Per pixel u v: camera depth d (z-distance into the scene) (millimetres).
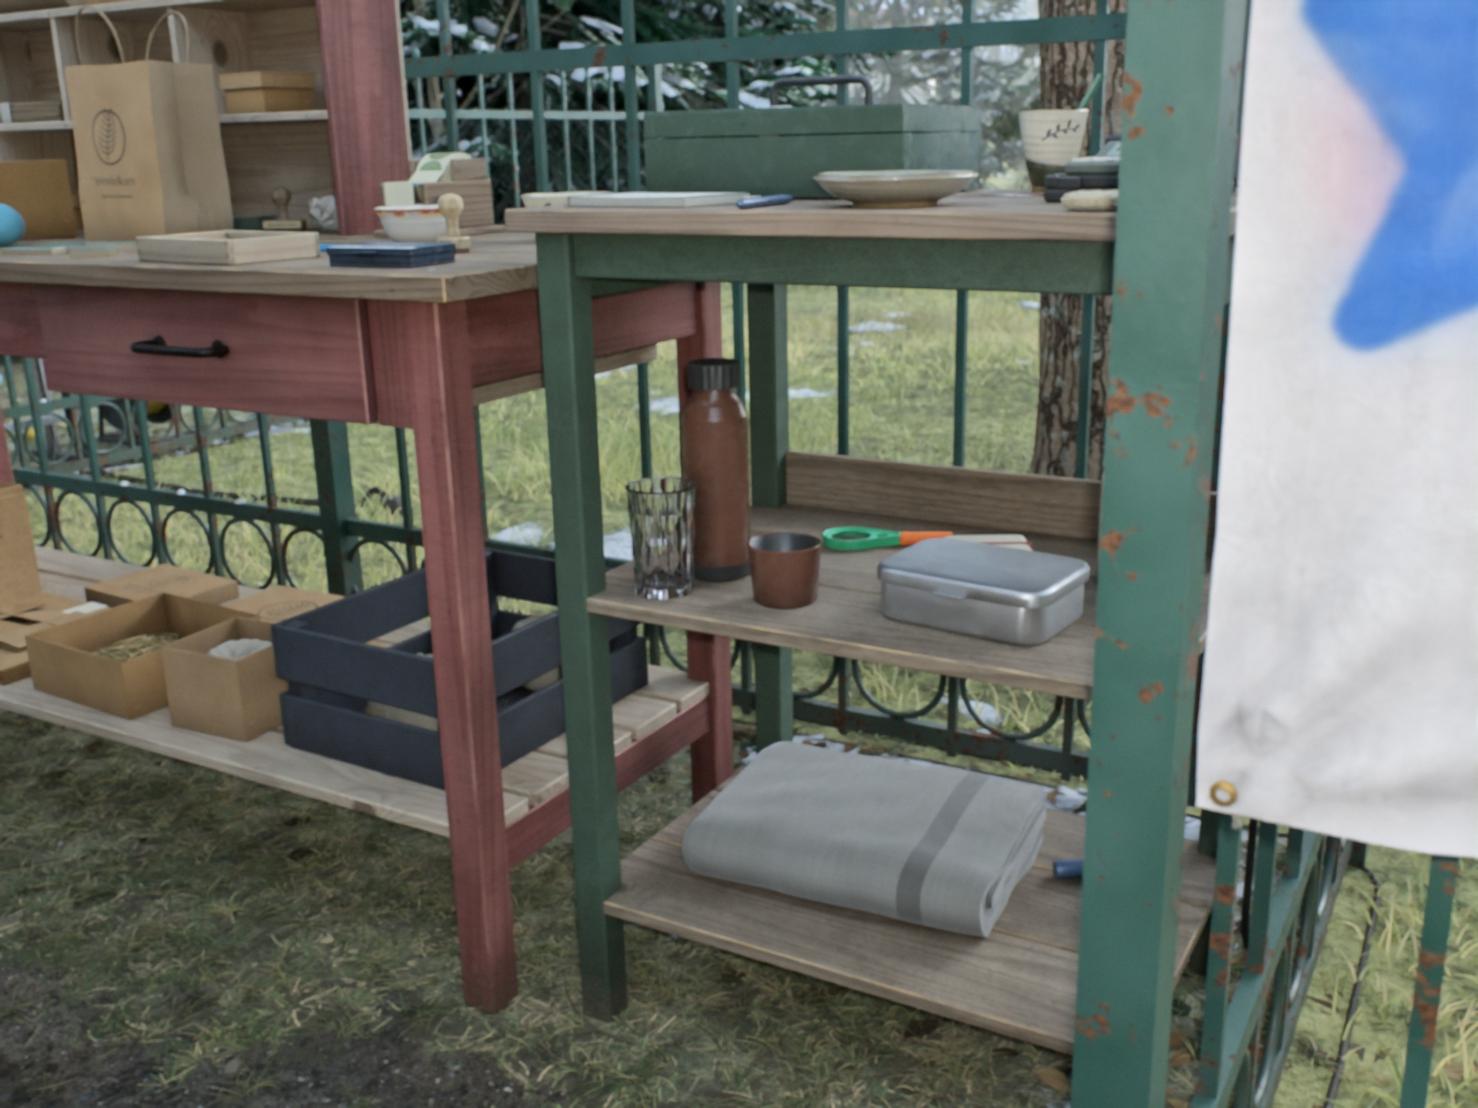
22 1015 1656
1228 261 1239
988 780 1666
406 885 1912
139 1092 1515
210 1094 1510
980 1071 1520
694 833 1585
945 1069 1524
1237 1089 1250
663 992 1674
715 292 1868
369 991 1688
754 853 1552
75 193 2405
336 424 2757
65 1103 1500
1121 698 829
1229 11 715
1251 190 665
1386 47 614
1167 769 826
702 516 1494
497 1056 1562
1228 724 758
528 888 1915
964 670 1268
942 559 1385
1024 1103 1468
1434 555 668
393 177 2095
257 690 1838
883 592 1380
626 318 1713
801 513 1787
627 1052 1564
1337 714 723
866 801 1614
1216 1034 1053
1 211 1916
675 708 1928
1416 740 692
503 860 1613
